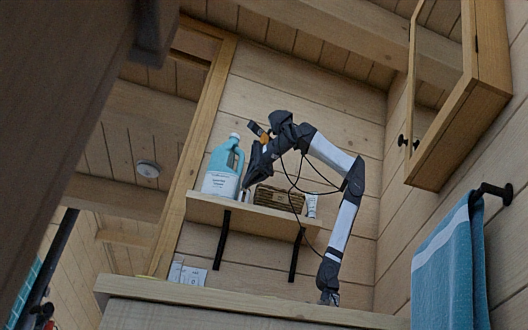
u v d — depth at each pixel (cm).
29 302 364.1
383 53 191.9
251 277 160.3
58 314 472.9
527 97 100.2
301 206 166.9
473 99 106.0
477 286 91.6
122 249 604.7
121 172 276.8
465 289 89.0
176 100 227.1
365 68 219.1
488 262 100.8
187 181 161.7
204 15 192.2
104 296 87.9
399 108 202.8
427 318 103.4
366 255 186.8
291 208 164.7
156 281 91.6
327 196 189.1
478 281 91.8
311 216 165.9
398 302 150.7
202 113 175.2
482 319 88.0
